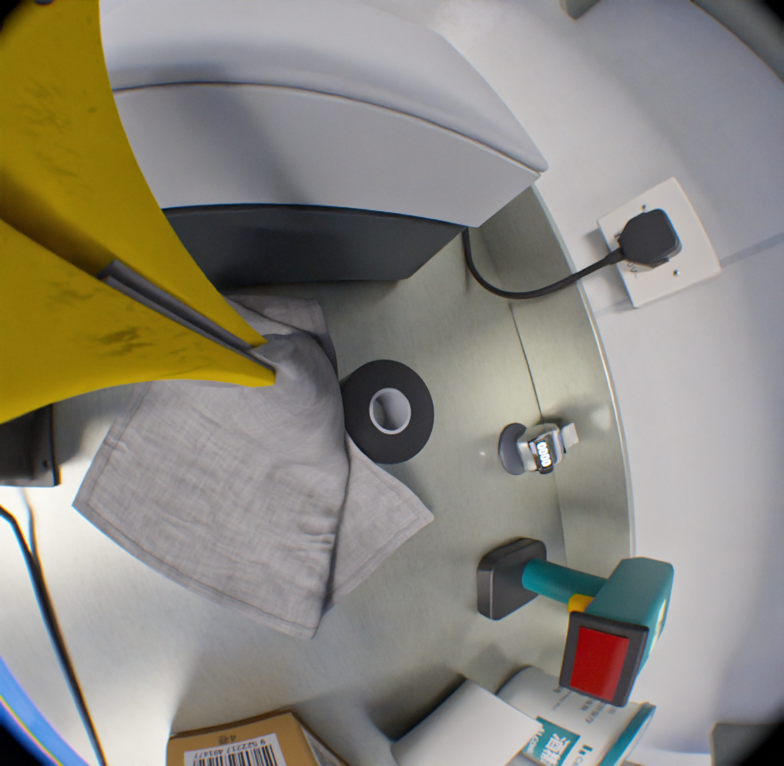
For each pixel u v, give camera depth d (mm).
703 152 121
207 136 73
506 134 115
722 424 159
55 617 70
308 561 160
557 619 268
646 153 168
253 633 140
